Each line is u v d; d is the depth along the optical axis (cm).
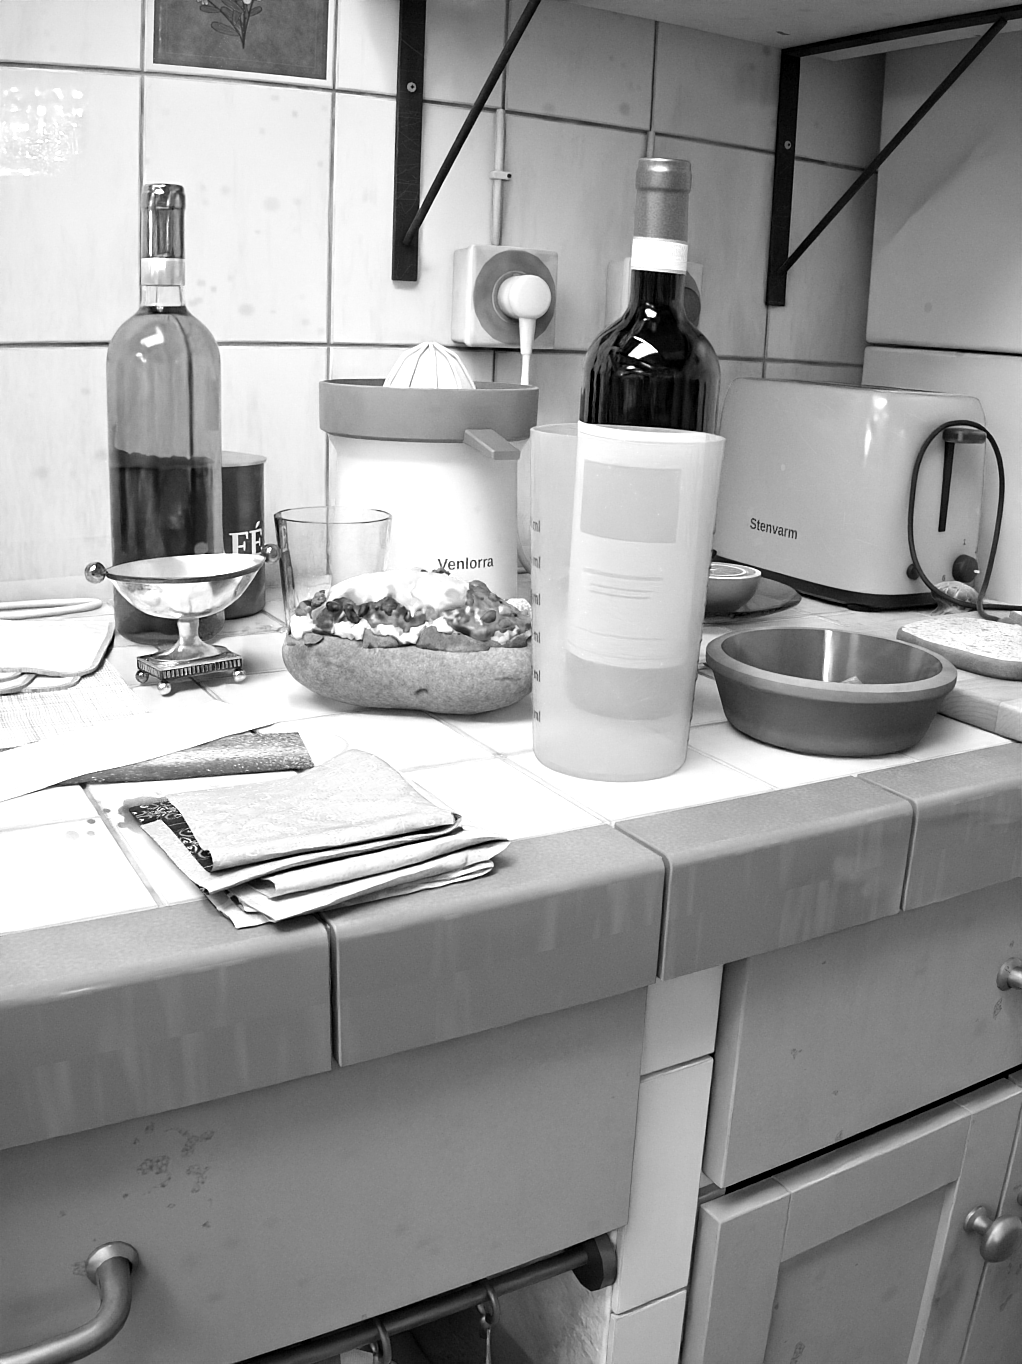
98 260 89.3
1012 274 108.3
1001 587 114.3
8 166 84.1
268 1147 48.2
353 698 69.6
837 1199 69.1
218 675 77.1
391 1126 51.1
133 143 88.1
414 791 53.9
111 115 86.7
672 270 65.0
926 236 116.1
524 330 101.7
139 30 85.9
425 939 47.6
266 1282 49.9
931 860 62.4
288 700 72.6
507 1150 54.8
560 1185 57.1
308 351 99.8
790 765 65.2
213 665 77.0
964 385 114.9
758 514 110.9
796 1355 73.2
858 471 100.7
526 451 112.7
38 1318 44.8
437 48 97.9
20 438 90.0
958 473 102.9
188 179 91.0
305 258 97.5
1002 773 65.2
